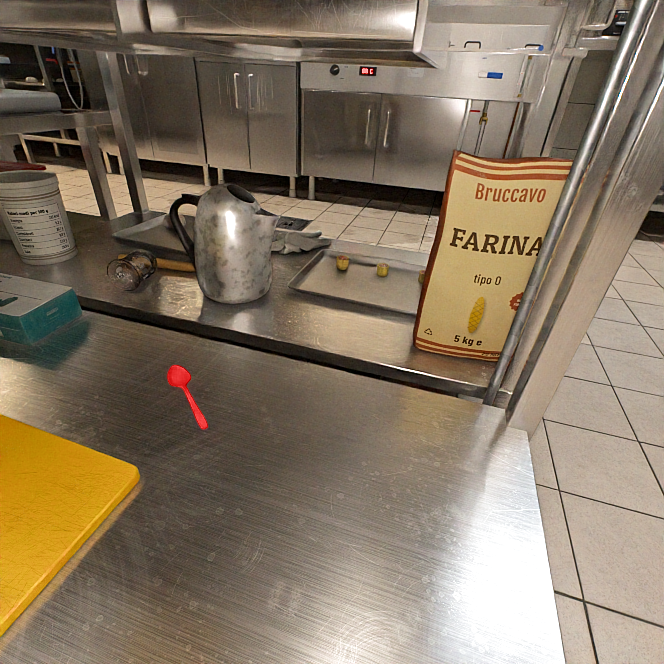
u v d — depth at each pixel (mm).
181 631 346
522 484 492
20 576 363
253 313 853
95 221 1426
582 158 427
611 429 883
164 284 947
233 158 2399
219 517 436
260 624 353
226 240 785
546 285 561
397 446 534
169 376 621
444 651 343
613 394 987
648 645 538
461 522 445
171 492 459
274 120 2206
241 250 802
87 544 405
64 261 1030
